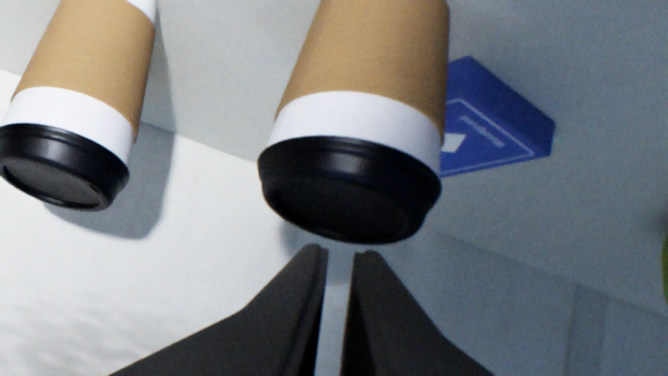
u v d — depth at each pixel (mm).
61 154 364
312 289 88
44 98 374
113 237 518
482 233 533
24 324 495
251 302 83
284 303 82
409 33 313
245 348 71
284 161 312
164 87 491
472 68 380
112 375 66
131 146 389
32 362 490
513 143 399
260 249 531
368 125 298
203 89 480
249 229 533
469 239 546
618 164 421
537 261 544
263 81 453
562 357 544
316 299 85
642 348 554
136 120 389
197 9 413
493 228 522
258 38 419
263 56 432
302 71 327
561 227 495
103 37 384
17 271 503
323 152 300
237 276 524
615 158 417
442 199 509
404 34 313
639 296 544
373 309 82
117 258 515
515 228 514
